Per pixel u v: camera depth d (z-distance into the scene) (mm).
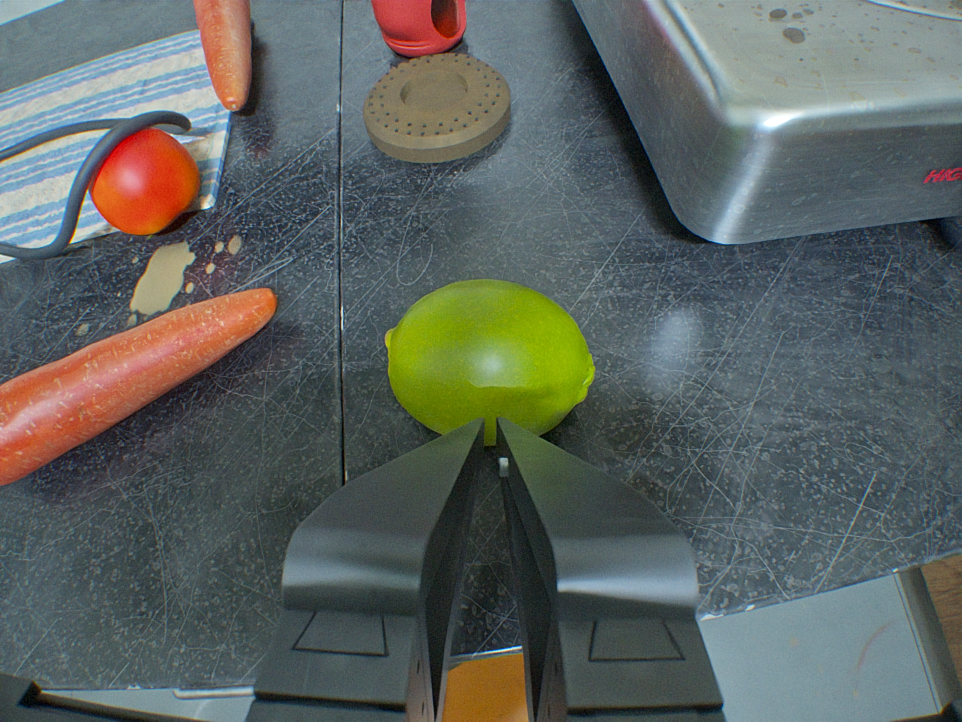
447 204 263
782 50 161
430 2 284
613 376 212
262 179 286
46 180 308
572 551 69
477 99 276
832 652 836
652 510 80
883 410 194
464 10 316
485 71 288
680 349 215
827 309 217
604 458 198
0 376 244
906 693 787
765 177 167
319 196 275
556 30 326
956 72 152
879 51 159
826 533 176
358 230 261
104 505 207
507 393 157
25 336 254
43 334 253
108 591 191
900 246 228
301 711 57
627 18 212
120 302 257
